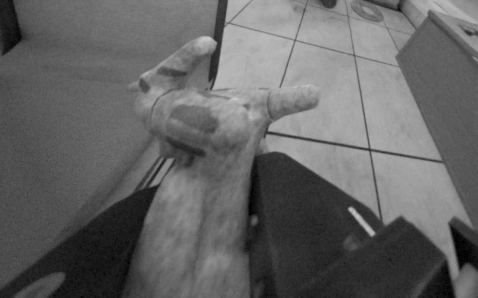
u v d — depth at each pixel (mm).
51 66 346
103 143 251
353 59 1232
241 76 845
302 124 747
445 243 572
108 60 372
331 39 1355
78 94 291
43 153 226
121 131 268
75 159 230
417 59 1165
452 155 774
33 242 177
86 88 302
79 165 227
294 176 68
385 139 808
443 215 634
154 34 380
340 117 830
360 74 1125
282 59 1021
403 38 1778
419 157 790
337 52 1242
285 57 1041
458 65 869
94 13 350
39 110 259
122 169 249
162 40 387
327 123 786
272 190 60
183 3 366
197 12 375
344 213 51
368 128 828
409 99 1075
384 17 2102
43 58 345
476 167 675
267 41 1108
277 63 984
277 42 1130
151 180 267
